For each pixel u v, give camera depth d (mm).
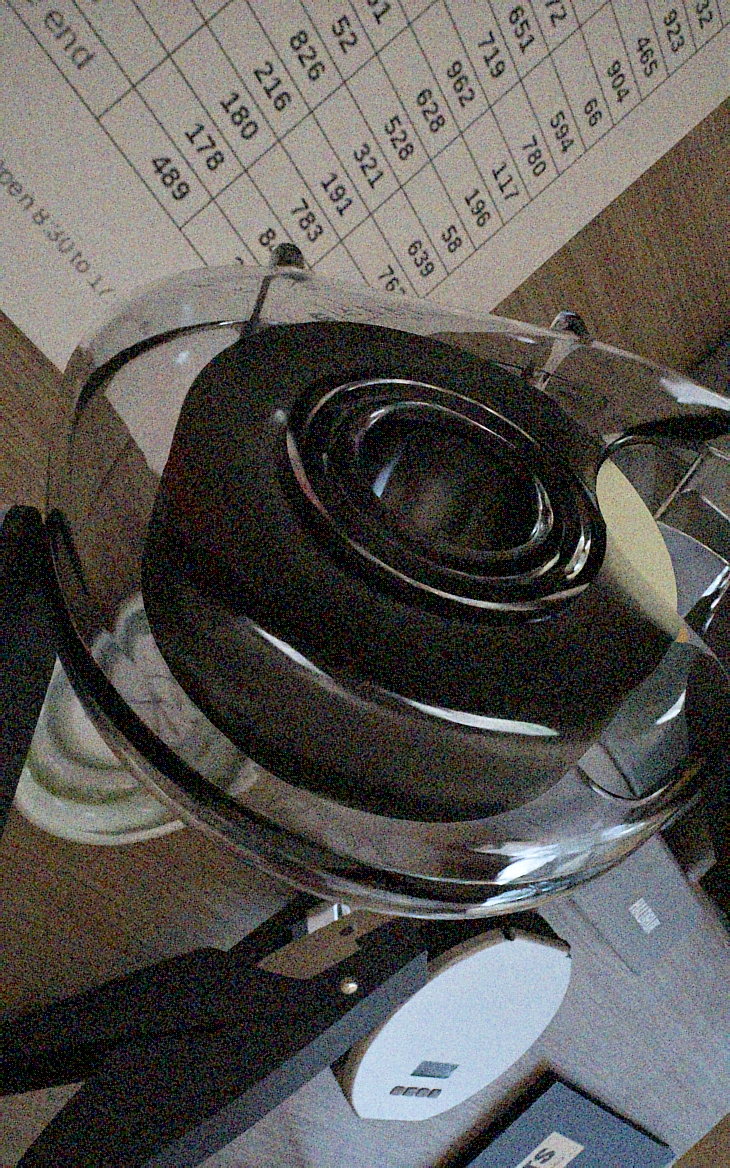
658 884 545
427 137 289
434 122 288
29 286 257
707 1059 820
